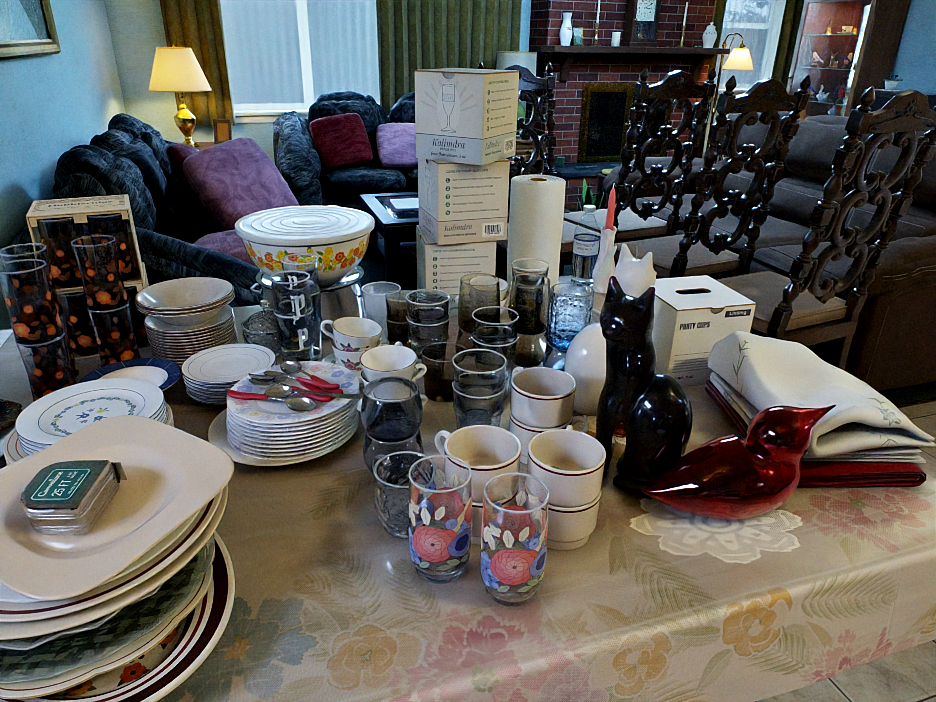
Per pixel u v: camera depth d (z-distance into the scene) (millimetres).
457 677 671
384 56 5523
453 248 1477
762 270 3068
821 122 3478
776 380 1048
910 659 1615
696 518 901
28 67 2796
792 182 3631
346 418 1016
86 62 3960
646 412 903
